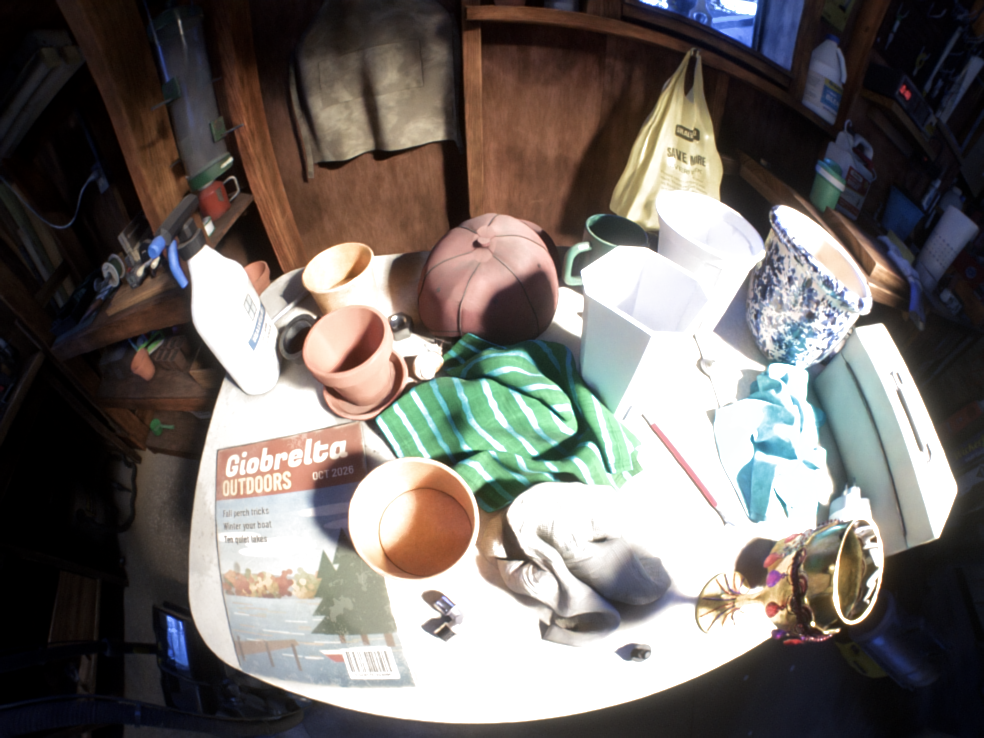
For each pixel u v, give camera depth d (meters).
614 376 0.302
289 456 0.328
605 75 0.593
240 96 0.371
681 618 0.234
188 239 0.226
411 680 0.206
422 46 0.503
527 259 0.378
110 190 0.476
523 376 0.319
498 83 0.627
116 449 0.877
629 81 0.597
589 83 0.618
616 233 0.446
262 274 0.740
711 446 0.338
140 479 0.946
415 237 0.995
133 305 0.400
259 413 0.365
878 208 0.531
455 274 0.375
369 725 0.559
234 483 0.303
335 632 0.227
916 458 0.148
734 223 0.357
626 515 0.302
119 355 0.749
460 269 0.379
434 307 0.382
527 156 0.803
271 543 0.271
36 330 0.296
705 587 0.247
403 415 0.344
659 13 0.352
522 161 0.816
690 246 0.315
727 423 0.344
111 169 0.380
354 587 0.256
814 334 0.289
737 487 0.305
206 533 0.269
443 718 0.186
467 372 0.355
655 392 0.330
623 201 0.726
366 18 0.398
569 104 0.674
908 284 0.296
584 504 0.267
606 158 0.801
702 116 0.533
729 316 0.449
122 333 0.435
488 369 0.329
